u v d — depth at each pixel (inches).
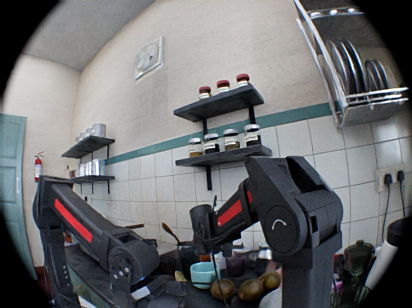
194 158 32.25
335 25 18.74
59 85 84.05
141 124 51.77
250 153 27.55
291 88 30.83
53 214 11.61
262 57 34.23
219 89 33.19
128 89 58.32
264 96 33.60
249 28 36.20
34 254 56.12
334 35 21.08
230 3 39.68
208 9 43.55
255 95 29.98
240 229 12.56
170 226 42.53
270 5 33.44
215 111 36.04
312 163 27.94
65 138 87.96
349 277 15.36
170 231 27.80
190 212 19.12
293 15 30.41
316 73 28.20
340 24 18.13
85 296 24.83
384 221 18.69
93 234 9.54
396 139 19.06
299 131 29.57
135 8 62.83
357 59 16.82
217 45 40.47
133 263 8.56
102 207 61.01
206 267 26.23
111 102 64.10
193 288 22.76
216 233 13.59
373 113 17.74
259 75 34.39
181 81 45.18
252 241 32.00
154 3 60.86
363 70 15.17
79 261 28.29
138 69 52.51
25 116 64.35
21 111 61.74
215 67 40.13
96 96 74.02
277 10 32.49
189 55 44.87
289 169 9.75
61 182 12.27
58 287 10.09
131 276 8.32
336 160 25.66
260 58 34.45
